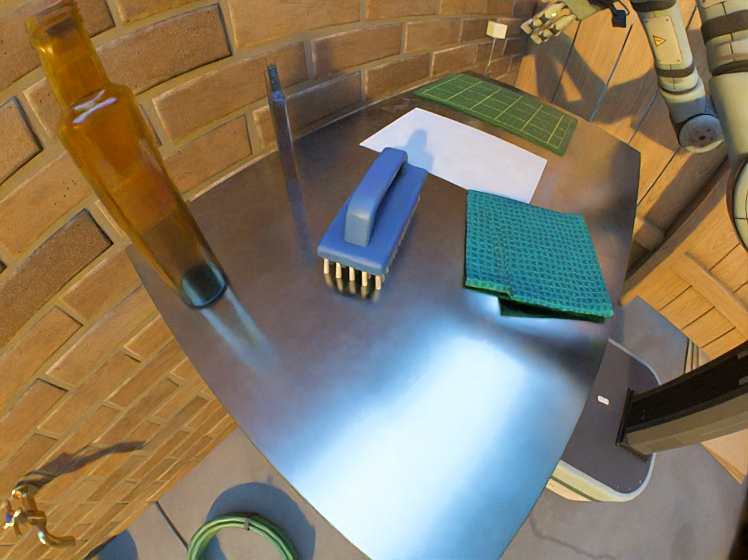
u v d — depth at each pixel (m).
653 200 0.793
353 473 0.178
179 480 0.719
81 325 0.287
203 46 0.228
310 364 0.222
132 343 0.369
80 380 0.315
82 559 0.476
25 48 0.106
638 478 0.495
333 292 0.258
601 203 0.342
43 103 0.145
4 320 0.193
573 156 0.409
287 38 0.291
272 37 0.276
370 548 0.150
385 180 0.229
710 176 0.579
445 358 0.225
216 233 0.298
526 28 0.375
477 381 0.214
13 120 0.130
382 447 0.188
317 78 0.363
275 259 0.278
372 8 0.337
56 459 0.317
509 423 0.195
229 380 0.213
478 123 0.446
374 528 0.158
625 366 0.670
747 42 0.065
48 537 0.235
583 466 0.536
